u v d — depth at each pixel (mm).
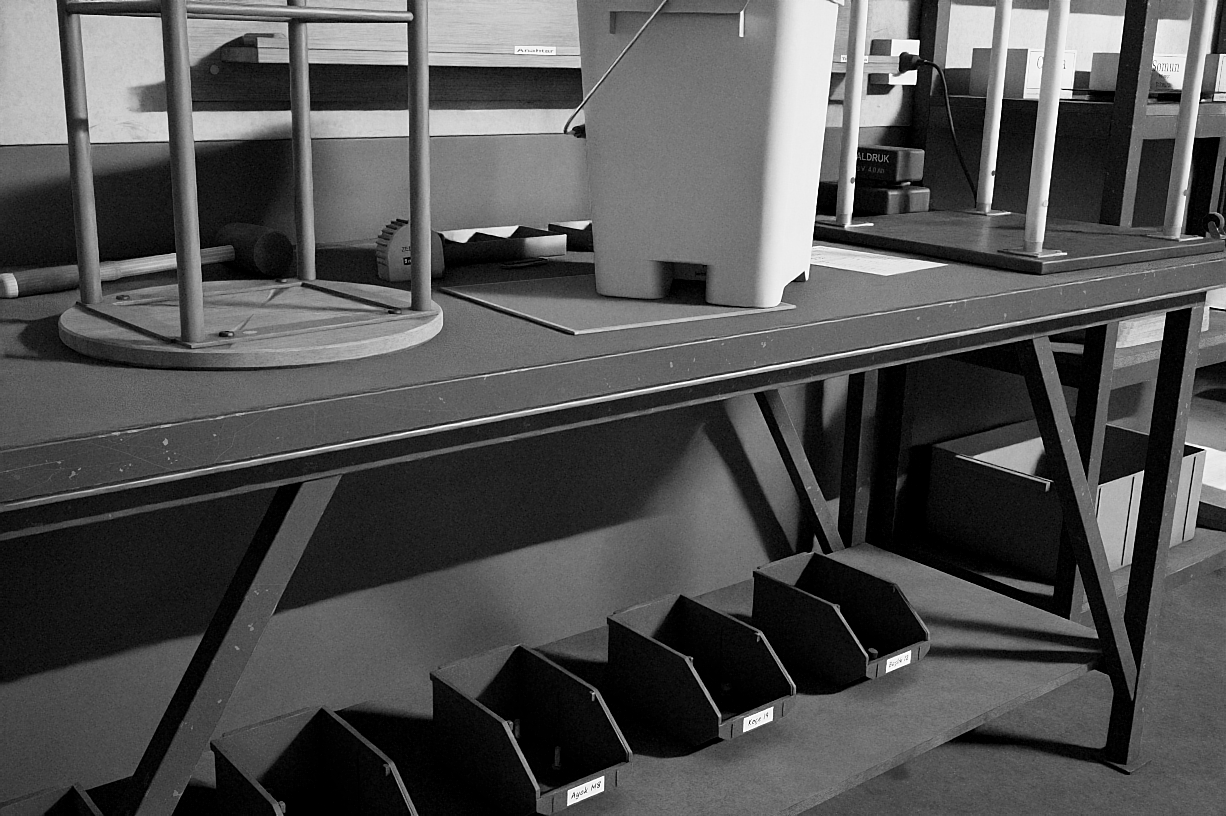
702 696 1754
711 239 1376
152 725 1810
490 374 1104
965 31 2593
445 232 1738
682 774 1730
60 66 1548
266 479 1048
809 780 1723
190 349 1070
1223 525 2838
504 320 1308
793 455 2397
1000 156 2756
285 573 1082
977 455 2832
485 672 1772
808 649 2015
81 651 1722
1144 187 3147
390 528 1988
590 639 2123
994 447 2867
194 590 1806
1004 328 1656
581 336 1243
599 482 2239
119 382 1032
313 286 1353
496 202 1980
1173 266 1792
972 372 2864
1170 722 2313
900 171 2218
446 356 1148
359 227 1843
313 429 1008
